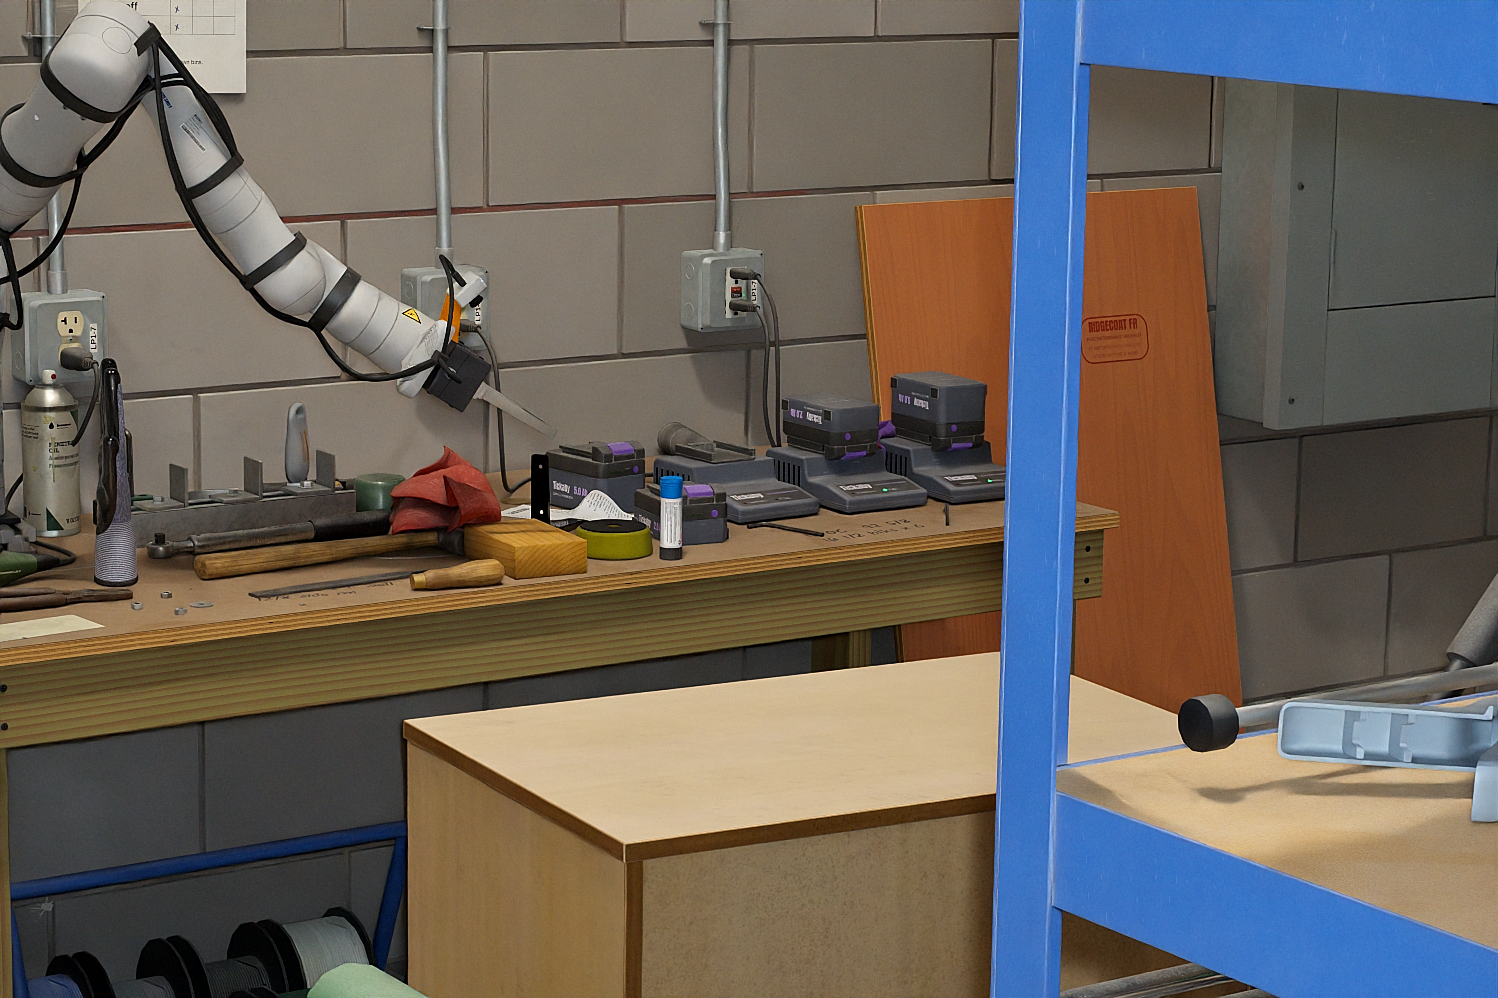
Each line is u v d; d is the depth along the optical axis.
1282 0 1.357
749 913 3.118
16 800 4.285
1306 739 1.544
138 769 4.371
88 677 3.646
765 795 3.190
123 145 4.225
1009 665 1.530
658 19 4.620
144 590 3.852
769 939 3.133
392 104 4.419
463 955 3.360
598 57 4.578
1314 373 5.172
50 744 4.298
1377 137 5.167
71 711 3.642
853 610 4.193
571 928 3.145
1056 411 1.488
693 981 3.101
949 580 4.268
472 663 3.906
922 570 4.242
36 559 3.882
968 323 4.924
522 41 4.509
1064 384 1.482
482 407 4.564
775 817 3.120
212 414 4.349
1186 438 5.139
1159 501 5.107
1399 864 1.421
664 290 4.693
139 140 4.236
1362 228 5.180
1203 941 1.446
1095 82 5.050
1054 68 1.468
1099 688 3.609
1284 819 1.483
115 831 4.367
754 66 4.720
